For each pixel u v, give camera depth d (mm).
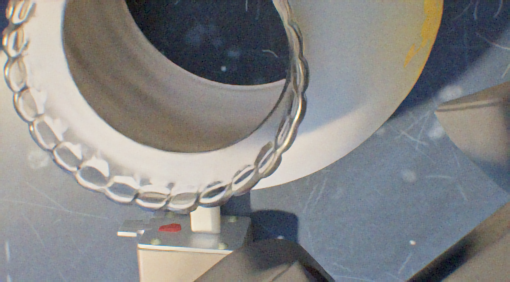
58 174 379
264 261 62
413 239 361
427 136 340
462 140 173
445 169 345
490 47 321
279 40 334
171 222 368
